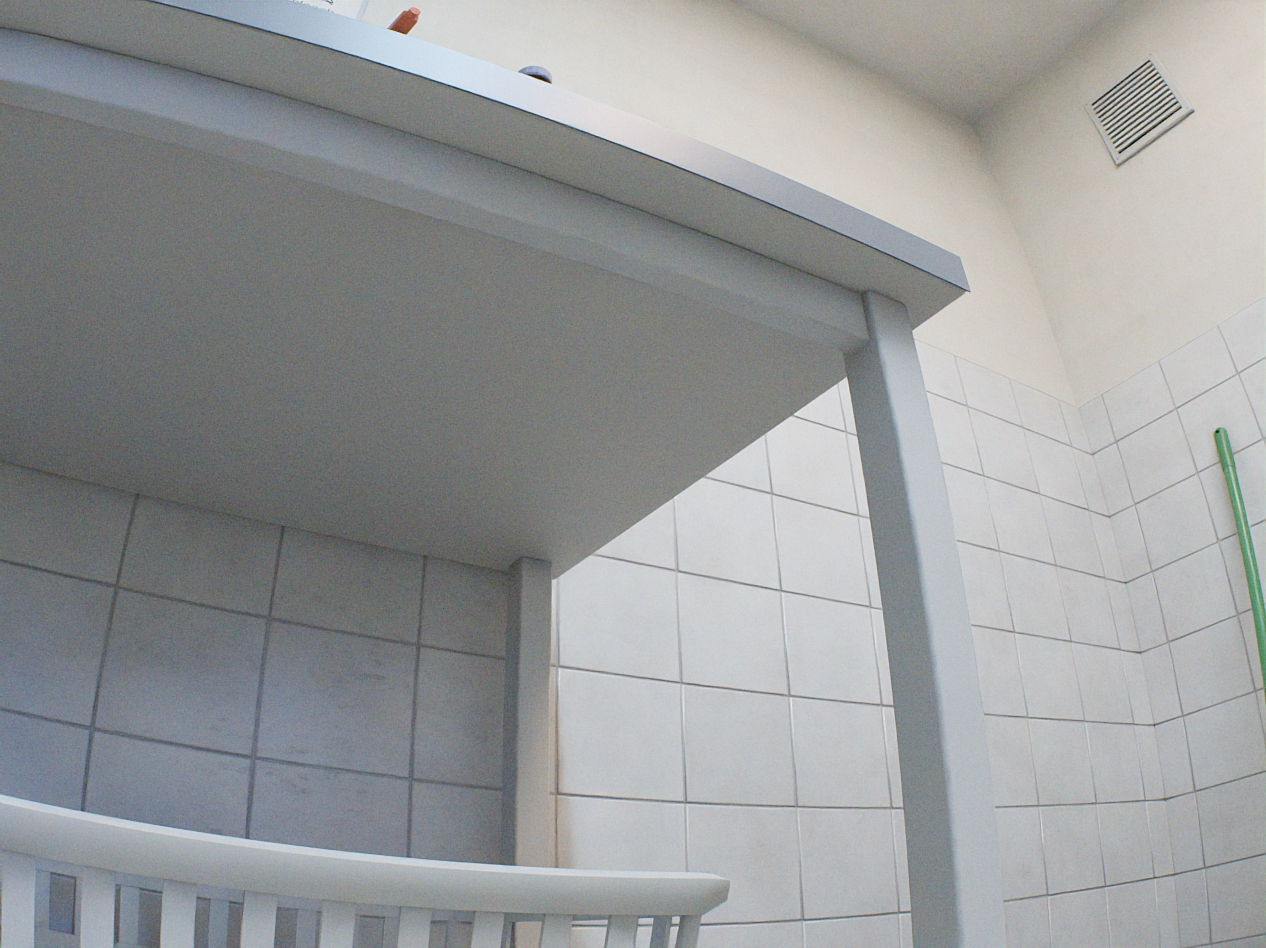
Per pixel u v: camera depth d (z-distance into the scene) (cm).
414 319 65.1
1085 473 181.1
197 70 44.2
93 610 81.9
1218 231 168.2
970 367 176.3
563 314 65.1
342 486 86.8
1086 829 134.5
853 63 223.1
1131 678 158.3
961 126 237.8
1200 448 163.0
